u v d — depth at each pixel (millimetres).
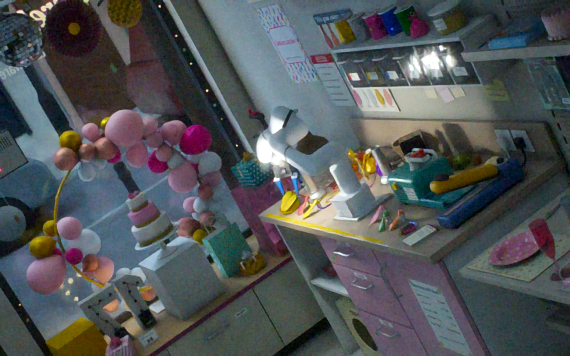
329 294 4776
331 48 4530
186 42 5669
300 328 5375
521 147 3636
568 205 3264
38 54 4873
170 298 5182
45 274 5185
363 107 4603
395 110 4367
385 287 3903
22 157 5292
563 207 3268
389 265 3748
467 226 3429
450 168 3747
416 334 3910
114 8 5020
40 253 5222
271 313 5303
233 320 5221
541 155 3621
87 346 5176
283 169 4363
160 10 5605
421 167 3750
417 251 3444
